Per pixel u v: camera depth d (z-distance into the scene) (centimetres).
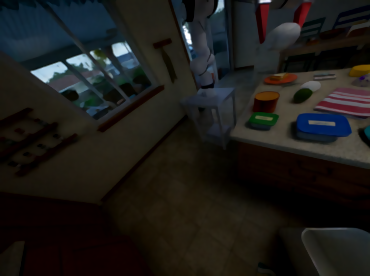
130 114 147.5
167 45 157.0
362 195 42.7
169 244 95.1
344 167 36.4
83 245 67.0
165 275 81.3
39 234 68.5
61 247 58.7
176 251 90.1
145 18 124.1
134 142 164.7
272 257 71.7
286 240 64.8
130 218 123.1
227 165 133.8
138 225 114.9
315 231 68.9
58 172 105.9
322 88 55.4
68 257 56.1
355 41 124.8
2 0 58.3
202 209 107.9
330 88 53.5
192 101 110.5
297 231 53.0
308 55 197.3
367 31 123.3
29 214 76.4
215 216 100.2
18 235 61.3
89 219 106.8
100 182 141.3
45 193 102.2
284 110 53.0
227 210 100.7
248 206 97.6
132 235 109.5
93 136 121.5
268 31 261.9
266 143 44.0
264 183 85.5
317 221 76.7
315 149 35.7
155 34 138.9
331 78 57.6
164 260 88.1
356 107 40.1
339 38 133.7
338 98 46.2
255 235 82.5
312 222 77.2
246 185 110.9
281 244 74.7
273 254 72.5
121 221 123.6
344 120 34.6
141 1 115.5
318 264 62.5
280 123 48.2
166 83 177.1
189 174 141.5
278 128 46.6
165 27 146.0
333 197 53.6
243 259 75.3
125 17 109.8
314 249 67.0
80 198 127.6
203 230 95.3
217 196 112.3
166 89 180.8
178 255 87.8
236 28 287.3
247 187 109.3
